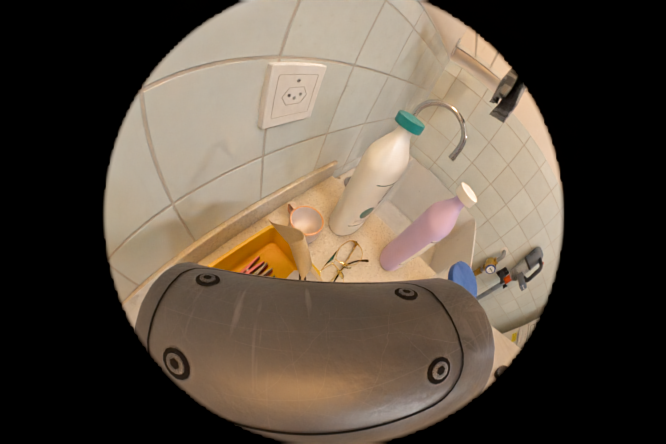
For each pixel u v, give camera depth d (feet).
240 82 0.449
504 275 2.438
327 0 0.318
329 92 0.836
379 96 1.248
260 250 1.063
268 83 0.513
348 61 0.717
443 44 1.113
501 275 2.452
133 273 0.445
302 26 0.396
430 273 1.407
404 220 3.405
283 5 0.267
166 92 0.255
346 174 1.964
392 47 0.800
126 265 0.388
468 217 2.632
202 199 0.690
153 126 0.289
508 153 1.763
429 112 2.392
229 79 0.407
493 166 2.064
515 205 1.988
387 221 3.233
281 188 1.196
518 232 2.077
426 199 3.047
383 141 0.840
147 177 0.369
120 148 0.206
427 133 2.614
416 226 1.003
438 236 0.881
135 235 0.409
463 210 2.651
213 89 0.390
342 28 0.497
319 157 1.319
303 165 1.229
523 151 1.526
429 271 1.416
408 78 1.322
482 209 2.516
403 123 0.745
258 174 0.920
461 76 1.677
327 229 1.334
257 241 0.976
